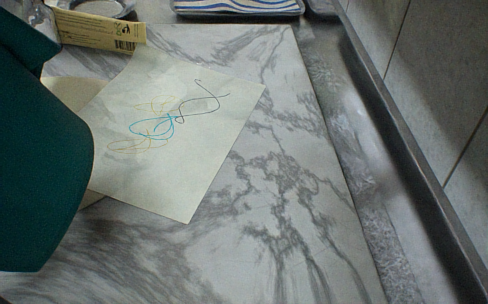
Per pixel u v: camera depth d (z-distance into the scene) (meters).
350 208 0.509
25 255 0.401
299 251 0.463
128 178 0.520
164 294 0.420
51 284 0.421
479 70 0.416
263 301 0.421
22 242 0.388
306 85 0.681
